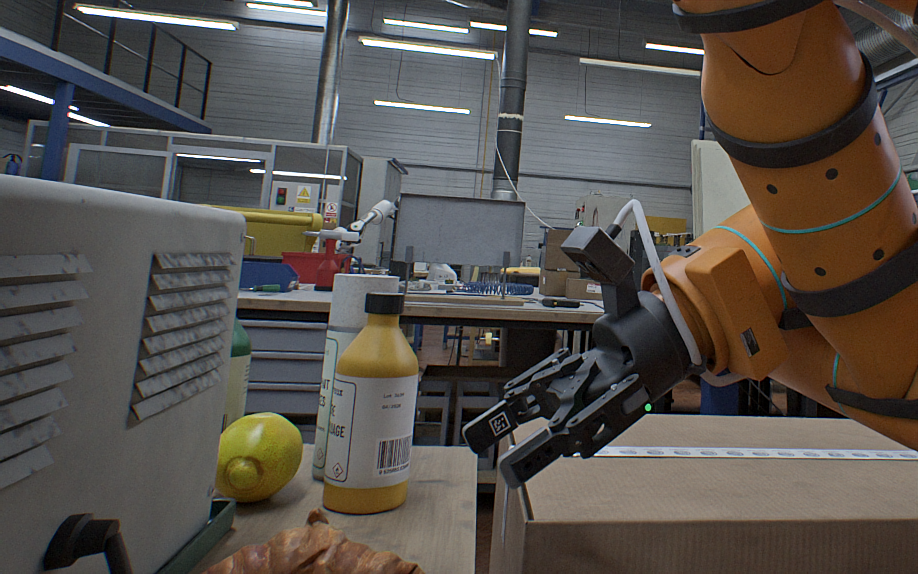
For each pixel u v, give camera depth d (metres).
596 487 0.898
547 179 14.628
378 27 14.293
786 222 0.509
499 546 1.089
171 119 11.785
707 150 2.935
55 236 0.346
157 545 0.500
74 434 0.383
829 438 1.248
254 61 13.804
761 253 0.609
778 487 0.947
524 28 8.808
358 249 10.630
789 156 0.472
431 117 14.322
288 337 3.102
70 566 0.403
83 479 0.398
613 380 0.544
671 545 0.800
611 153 14.932
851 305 0.522
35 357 0.334
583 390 0.541
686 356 0.578
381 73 14.218
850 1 0.510
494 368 4.236
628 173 14.959
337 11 11.847
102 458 0.413
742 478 0.976
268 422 0.692
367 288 0.777
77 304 0.370
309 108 13.908
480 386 3.709
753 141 0.481
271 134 13.730
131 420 0.440
